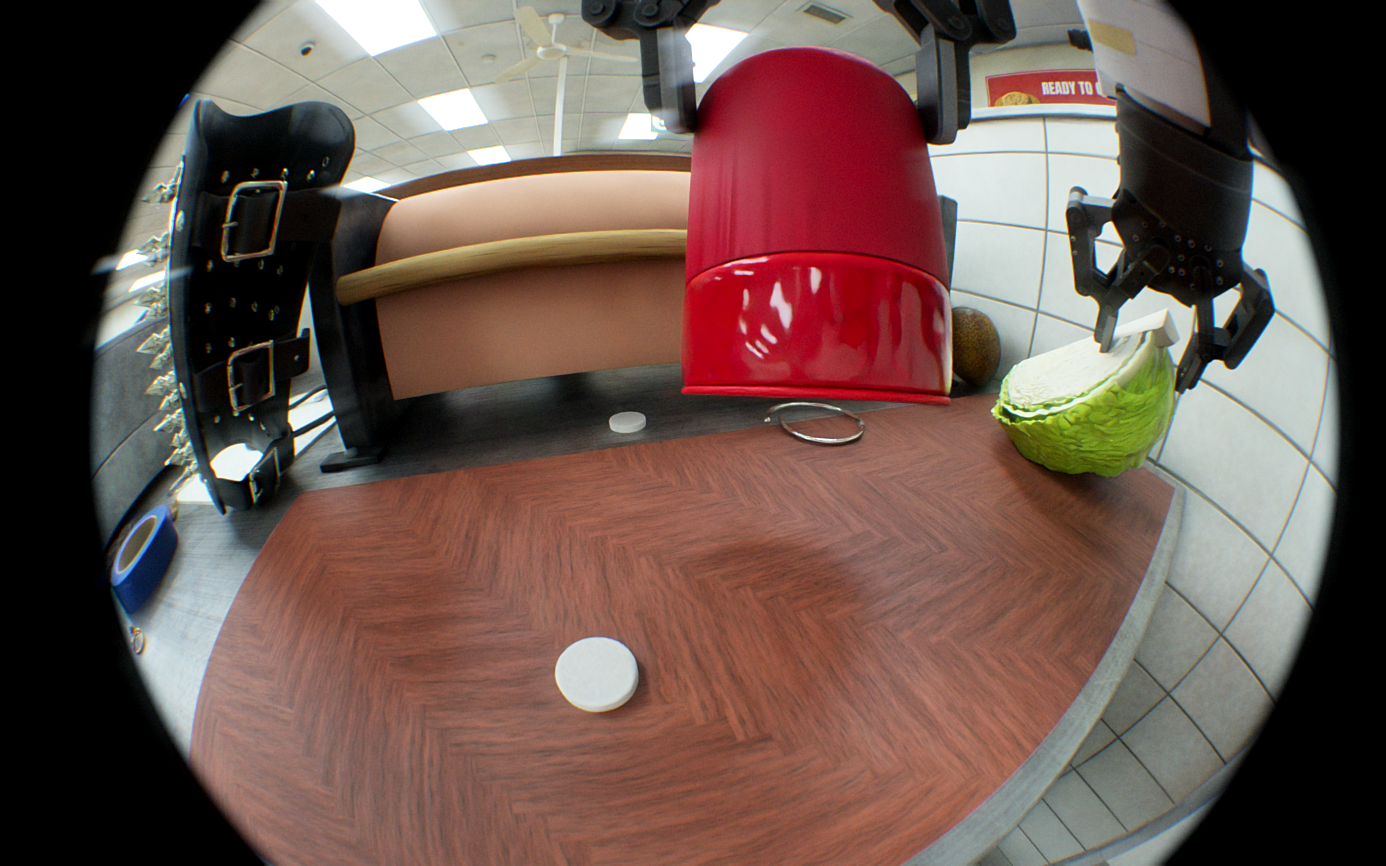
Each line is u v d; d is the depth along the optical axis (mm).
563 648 107
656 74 87
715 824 60
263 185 57
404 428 251
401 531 146
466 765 63
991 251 374
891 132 79
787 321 85
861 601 128
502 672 95
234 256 60
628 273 256
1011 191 316
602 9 67
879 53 1975
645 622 121
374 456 198
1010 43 1133
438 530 152
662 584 137
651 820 60
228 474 146
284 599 86
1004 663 93
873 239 80
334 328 169
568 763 72
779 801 65
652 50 81
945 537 157
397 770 52
